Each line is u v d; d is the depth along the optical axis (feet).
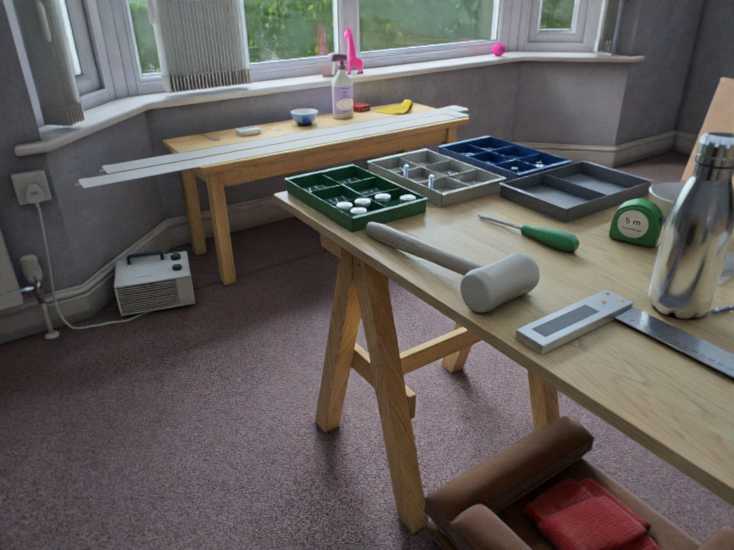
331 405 4.633
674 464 1.811
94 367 5.676
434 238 3.191
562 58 10.218
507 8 10.352
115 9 7.003
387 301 3.660
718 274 2.346
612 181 3.930
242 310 6.582
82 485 4.390
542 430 4.245
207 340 6.064
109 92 7.176
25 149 5.458
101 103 7.043
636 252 3.016
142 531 4.029
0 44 5.144
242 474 4.470
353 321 4.051
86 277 6.416
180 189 7.886
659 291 2.445
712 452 1.790
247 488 4.350
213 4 7.187
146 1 6.675
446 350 4.480
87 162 6.280
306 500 4.248
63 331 6.239
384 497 4.265
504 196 3.708
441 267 2.888
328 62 8.821
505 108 10.714
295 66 8.551
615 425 1.964
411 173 4.030
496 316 2.486
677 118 11.675
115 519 4.118
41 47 5.537
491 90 10.351
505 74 10.392
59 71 5.665
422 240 3.170
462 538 3.584
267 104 8.115
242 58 7.689
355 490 4.324
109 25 7.000
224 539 3.967
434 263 2.843
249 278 7.248
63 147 5.903
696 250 2.281
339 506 4.199
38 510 4.193
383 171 3.994
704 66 11.017
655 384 2.079
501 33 10.509
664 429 1.880
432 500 3.808
